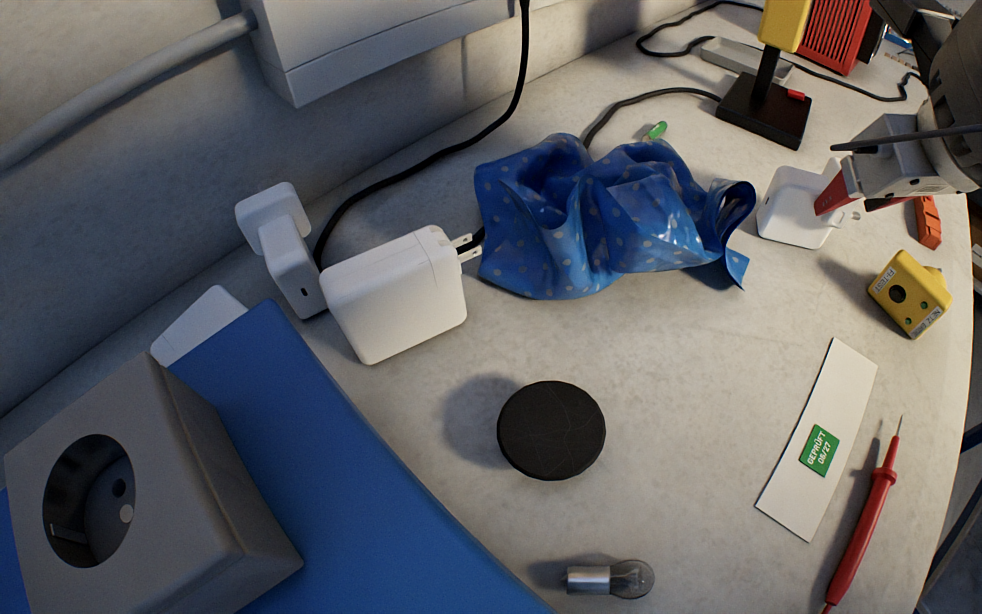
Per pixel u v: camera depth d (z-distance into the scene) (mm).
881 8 184
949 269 279
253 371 149
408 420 250
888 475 166
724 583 160
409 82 421
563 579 170
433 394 262
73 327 267
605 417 242
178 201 305
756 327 274
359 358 268
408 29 314
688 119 470
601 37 619
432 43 337
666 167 294
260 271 343
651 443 227
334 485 118
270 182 364
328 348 289
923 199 331
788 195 293
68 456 80
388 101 415
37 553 56
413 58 409
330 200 403
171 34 241
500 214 337
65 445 80
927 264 288
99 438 86
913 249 303
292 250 269
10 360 225
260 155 344
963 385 201
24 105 182
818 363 245
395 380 270
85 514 80
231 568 72
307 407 138
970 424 759
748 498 192
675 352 269
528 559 186
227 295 290
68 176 226
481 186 337
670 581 167
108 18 202
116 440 84
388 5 291
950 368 214
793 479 193
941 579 190
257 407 138
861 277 291
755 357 257
